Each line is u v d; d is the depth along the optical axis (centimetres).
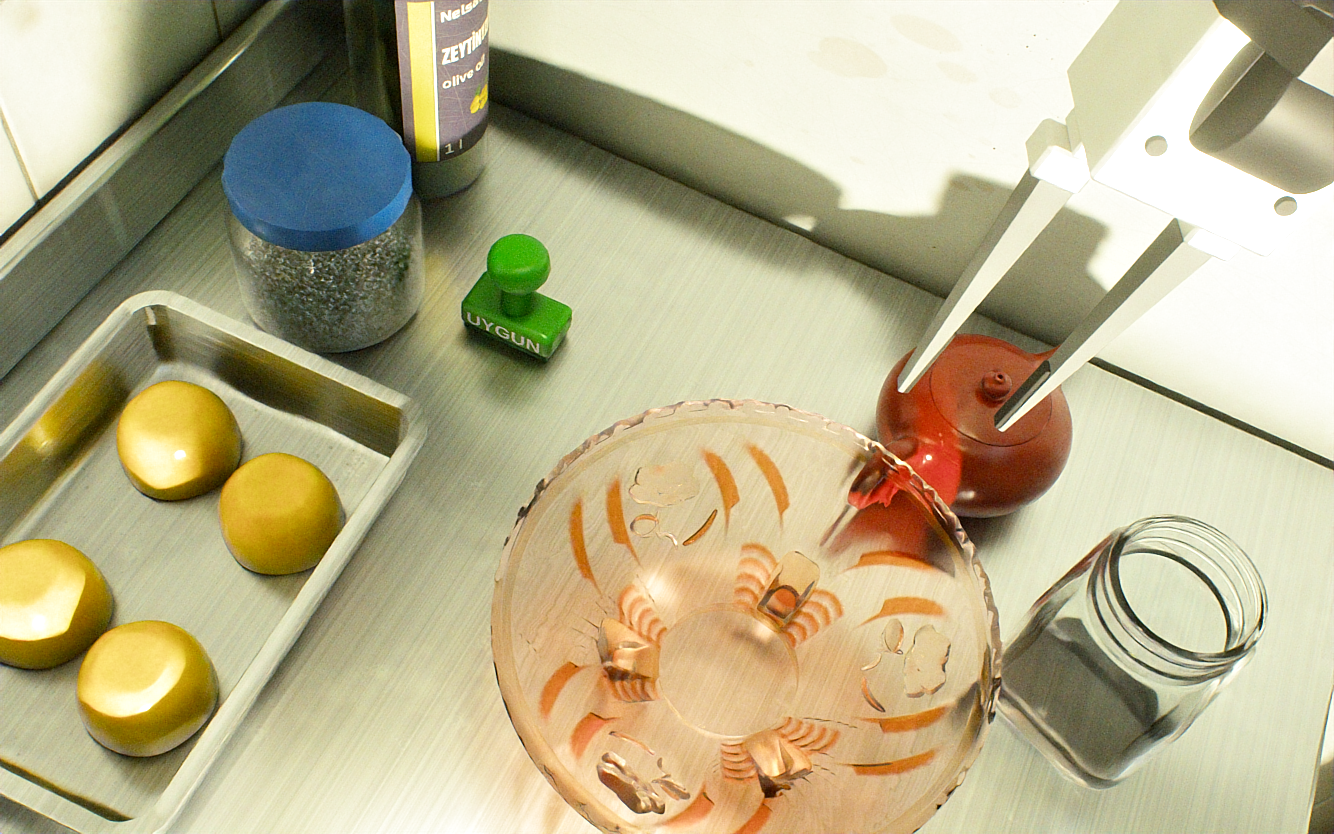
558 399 70.8
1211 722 65.5
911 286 78.7
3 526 61.1
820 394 73.4
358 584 63.3
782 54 71.1
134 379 66.6
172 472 62.4
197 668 56.9
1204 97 33.8
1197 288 70.9
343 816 57.2
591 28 75.7
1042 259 74.1
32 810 51.7
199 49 73.1
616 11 73.9
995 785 62.1
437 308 73.0
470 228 76.5
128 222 70.8
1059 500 71.6
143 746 56.2
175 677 55.7
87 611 58.2
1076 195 69.8
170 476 62.5
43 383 67.0
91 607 58.4
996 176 71.1
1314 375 72.0
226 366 67.1
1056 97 65.8
